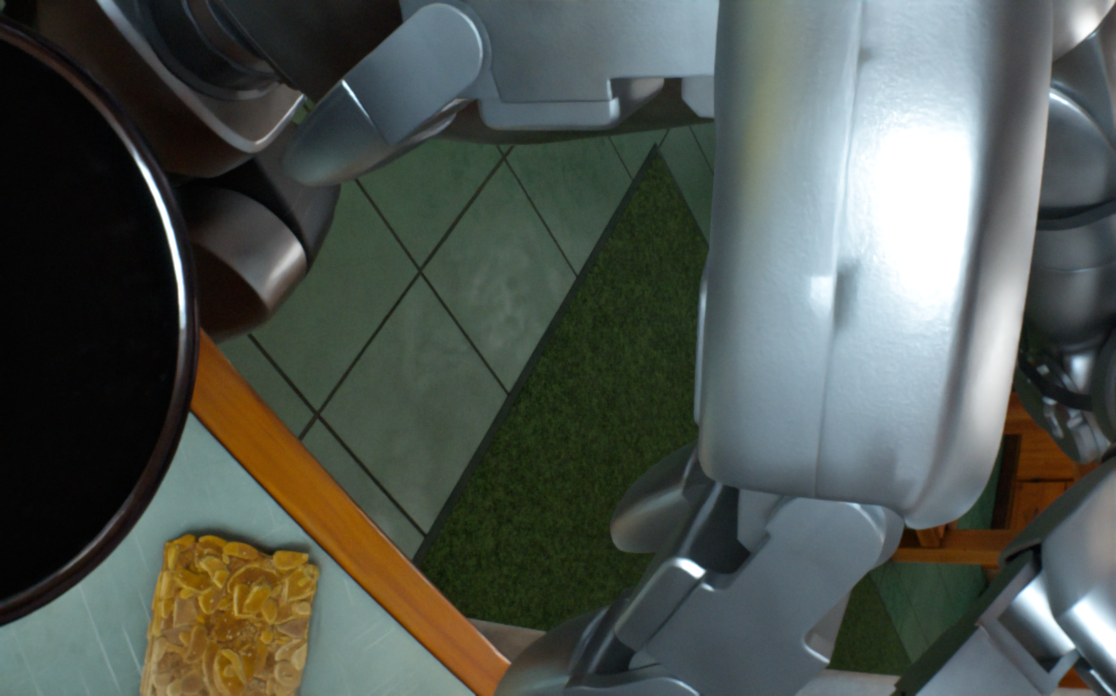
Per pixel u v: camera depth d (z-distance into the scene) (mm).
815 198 100
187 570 236
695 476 200
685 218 2277
